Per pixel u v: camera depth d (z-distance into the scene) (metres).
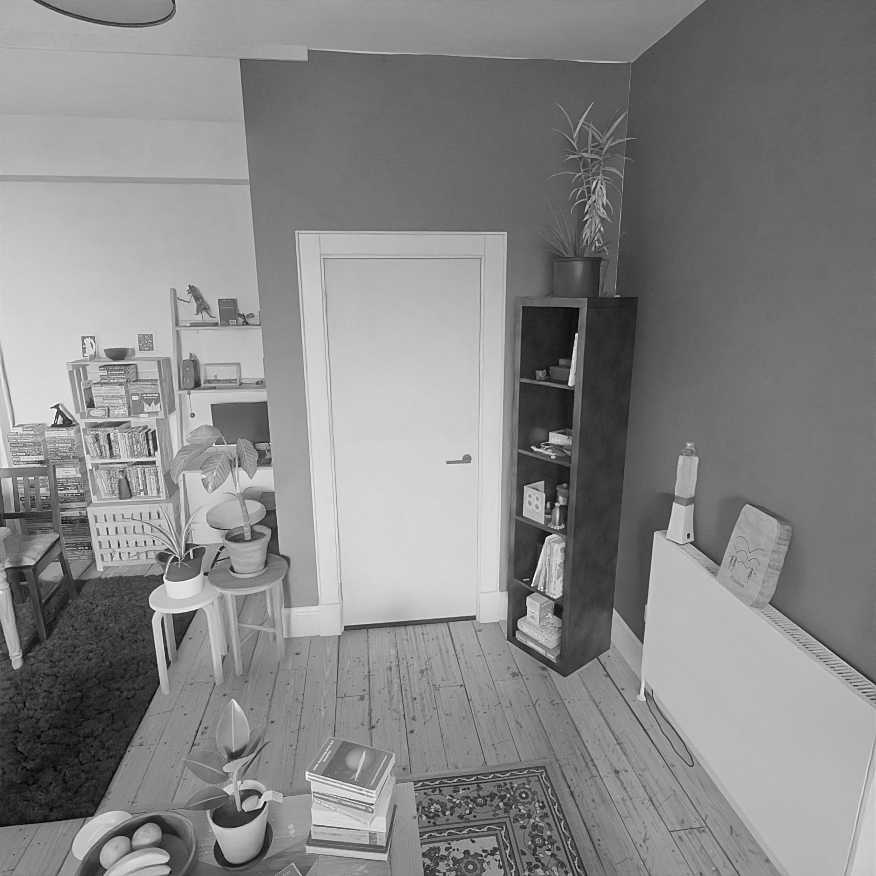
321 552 3.046
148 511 3.852
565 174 2.751
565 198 2.778
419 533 3.117
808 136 1.651
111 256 3.761
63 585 3.667
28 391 3.898
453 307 2.840
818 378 1.650
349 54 2.505
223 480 2.614
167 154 3.467
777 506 1.835
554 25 2.278
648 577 2.698
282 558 2.971
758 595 1.783
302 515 2.998
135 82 2.767
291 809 1.630
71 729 2.466
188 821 1.504
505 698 2.667
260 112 2.514
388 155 2.626
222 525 3.397
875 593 1.492
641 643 2.787
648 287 2.591
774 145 1.785
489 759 2.323
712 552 2.190
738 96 1.941
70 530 3.992
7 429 3.828
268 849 1.501
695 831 2.009
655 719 2.532
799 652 1.617
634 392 2.763
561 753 2.350
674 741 2.409
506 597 3.265
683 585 2.199
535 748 2.376
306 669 2.881
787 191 1.739
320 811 1.493
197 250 3.822
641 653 2.760
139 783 2.220
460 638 3.128
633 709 2.593
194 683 2.783
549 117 2.678
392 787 1.560
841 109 1.537
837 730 1.495
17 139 3.346
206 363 4.008
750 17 1.869
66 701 2.647
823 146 1.600
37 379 3.887
